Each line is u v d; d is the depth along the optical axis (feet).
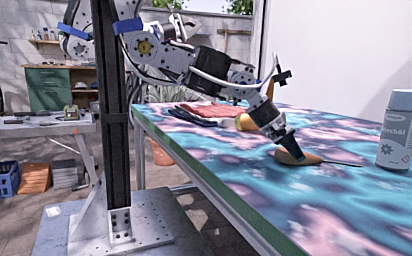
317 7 4.213
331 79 4.061
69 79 14.103
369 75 3.552
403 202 1.493
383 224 1.282
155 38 1.664
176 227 2.608
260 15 8.035
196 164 2.056
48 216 2.784
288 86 4.886
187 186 5.358
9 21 14.142
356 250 1.098
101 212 2.371
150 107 4.403
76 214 2.756
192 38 17.502
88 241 2.351
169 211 2.881
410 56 3.163
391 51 3.318
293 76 4.757
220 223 5.459
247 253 4.634
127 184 2.397
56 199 6.339
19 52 14.528
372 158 2.153
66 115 6.461
